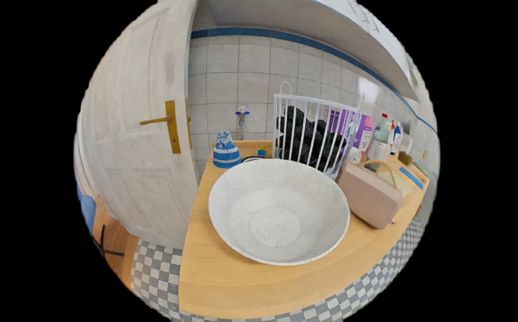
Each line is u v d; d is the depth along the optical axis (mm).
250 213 274
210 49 452
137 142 417
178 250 836
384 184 188
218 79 531
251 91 581
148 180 516
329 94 630
